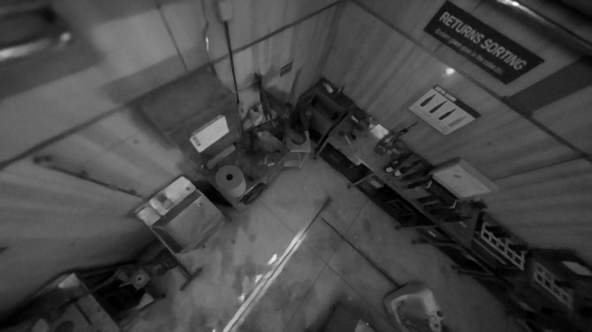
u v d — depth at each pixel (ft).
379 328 8.155
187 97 3.441
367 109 8.893
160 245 7.824
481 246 8.672
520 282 7.793
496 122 5.982
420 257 9.869
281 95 7.565
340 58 8.042
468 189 7.621
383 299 8.668
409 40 6.036
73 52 2.217
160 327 6.799
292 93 8.317
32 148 2.528
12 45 1.675
